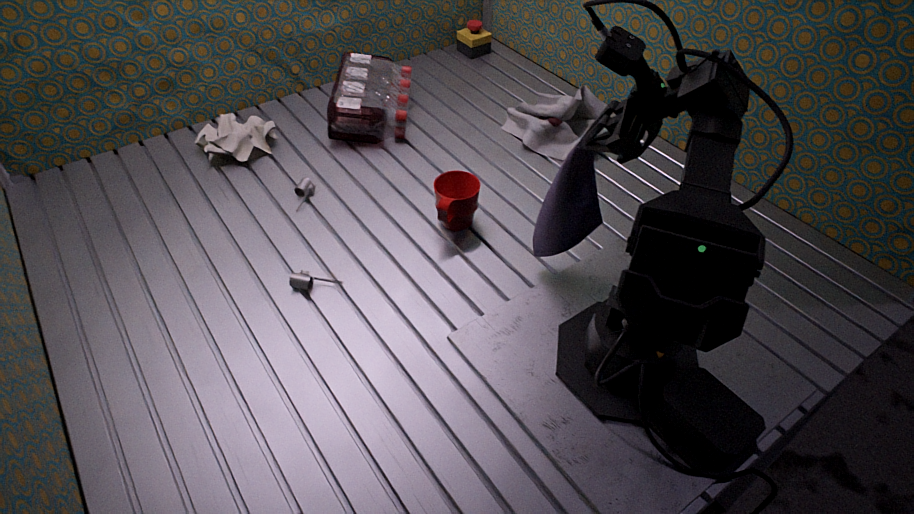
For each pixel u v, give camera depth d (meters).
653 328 0.470
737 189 1.151
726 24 1.052
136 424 0.780
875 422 1.779
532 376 0.827
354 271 0.984
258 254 1.011
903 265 0.970
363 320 0.924
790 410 0.792
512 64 1.529
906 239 0.950
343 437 0.769
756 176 1.128
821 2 0.910
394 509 0.703
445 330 0.897
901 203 0.934
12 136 1.106
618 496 0.707
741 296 0.439
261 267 0.989
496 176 1.174
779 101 1.030
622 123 0.690
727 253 0.442
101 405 0.807
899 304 0.942
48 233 1.061
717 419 0.722
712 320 0.440
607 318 0.780
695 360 0.838
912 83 0.854
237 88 1.310
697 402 0.739
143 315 0.913
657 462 0.738
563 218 0.883
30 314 0.890
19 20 1.007
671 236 0.453
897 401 1.831
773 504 1.599
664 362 0.751
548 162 1.210
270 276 0.974
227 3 1.189
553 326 0.892
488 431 0.777
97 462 0.742
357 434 0.780
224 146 1.174
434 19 1.511
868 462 1.687
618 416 0.774
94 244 1.025
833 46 0.921
